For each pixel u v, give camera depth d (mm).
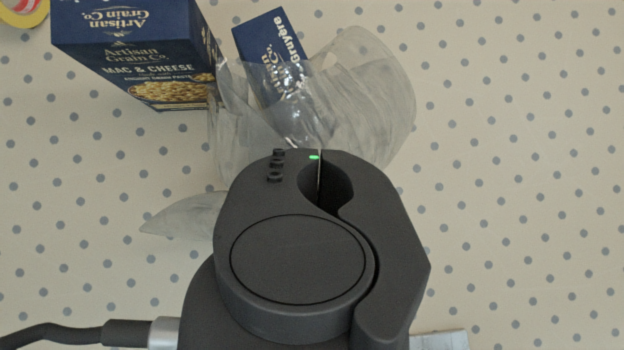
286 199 120
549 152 486
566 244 482
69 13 258
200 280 101
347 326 86
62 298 452
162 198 462
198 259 461
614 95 493
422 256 97
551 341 476
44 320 450
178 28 261
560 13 494
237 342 84
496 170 482
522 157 484
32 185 456
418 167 478
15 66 461
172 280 458
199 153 466
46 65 463
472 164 481
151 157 463
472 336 472
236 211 112
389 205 119
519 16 492
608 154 489
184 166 465
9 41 462
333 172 155
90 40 259
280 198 120
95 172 460
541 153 485
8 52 461
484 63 487
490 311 474
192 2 275
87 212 457
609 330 480
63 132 460
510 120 485
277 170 141
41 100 461
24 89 460
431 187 477
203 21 310
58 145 459
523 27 491
